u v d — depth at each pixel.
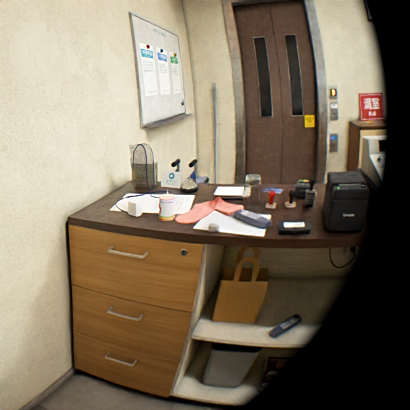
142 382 0.919
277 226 0.694
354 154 1.404
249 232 0.718
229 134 2.408
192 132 2.524
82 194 1.232
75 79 1.216
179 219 0.925
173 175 1.302
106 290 1.030
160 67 1.907
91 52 1.311
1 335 0.889
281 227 0.652
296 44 1.953
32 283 1.008
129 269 0.963
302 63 1.938
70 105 1.186
